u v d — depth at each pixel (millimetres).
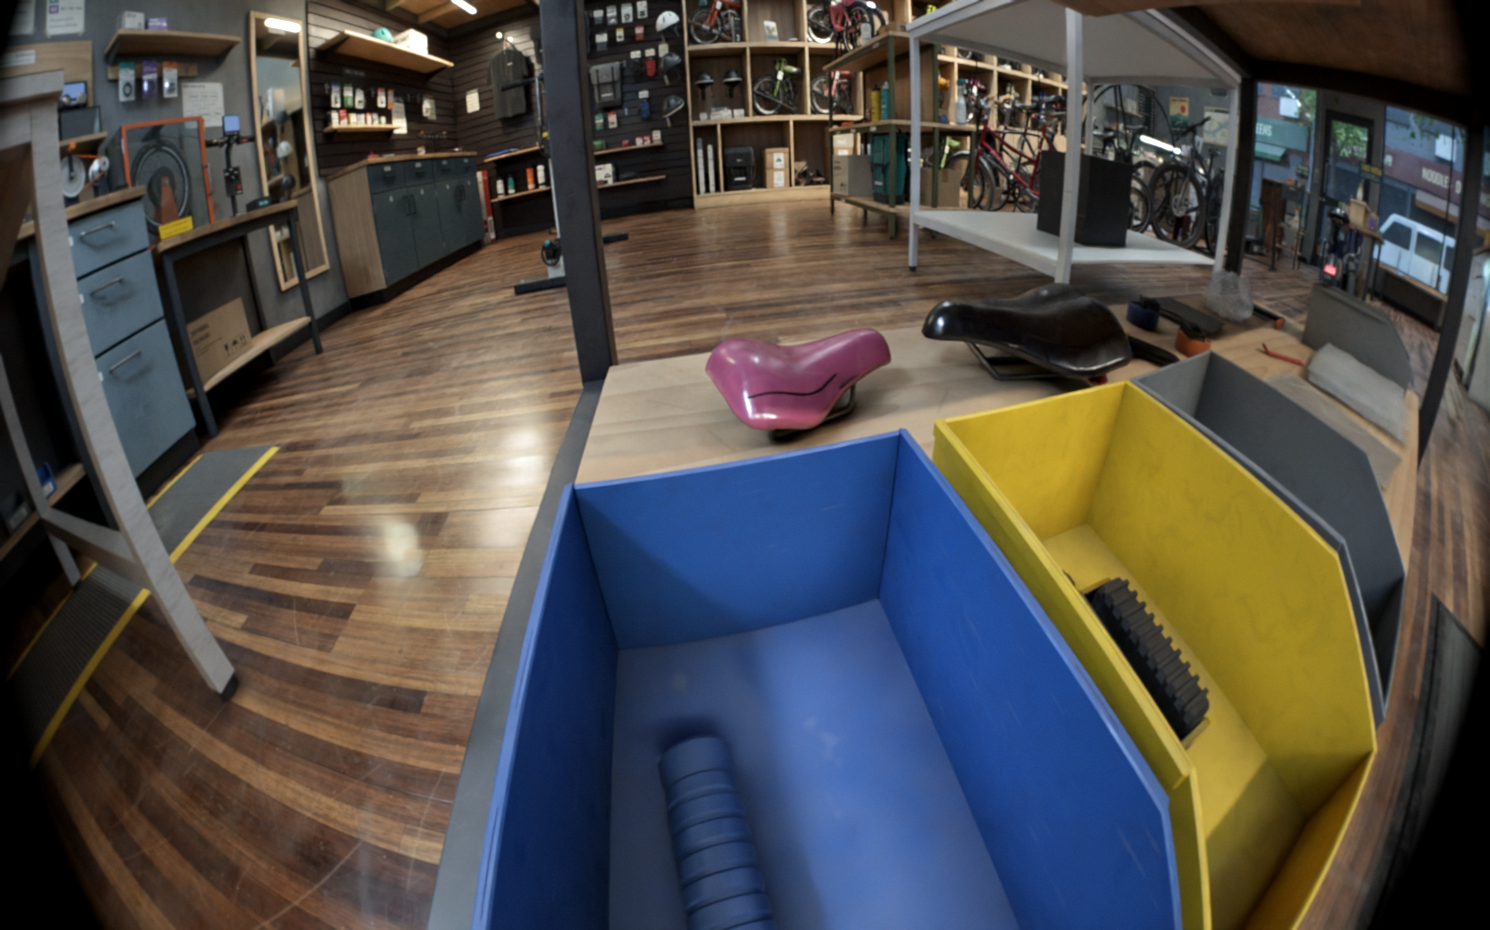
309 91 1798
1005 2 968
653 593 207
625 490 185
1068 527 248
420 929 185
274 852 168
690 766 139
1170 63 1019
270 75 1407
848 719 179
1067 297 433
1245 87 578
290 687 336
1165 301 643
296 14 1521
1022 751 105
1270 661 89
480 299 2080
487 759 179
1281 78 451
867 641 214
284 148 1635
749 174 4477
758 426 338
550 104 462
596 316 557
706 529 198
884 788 148
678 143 4515
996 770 118
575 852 102
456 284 2567
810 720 181
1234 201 706
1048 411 210
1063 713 89
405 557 582
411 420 991
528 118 4158
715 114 4368
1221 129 4501
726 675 205
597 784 139
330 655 399
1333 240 765
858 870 122
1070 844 75
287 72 1549
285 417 1047
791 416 345
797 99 4600
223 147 1149
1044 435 216
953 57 4280
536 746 99
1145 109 5981
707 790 132
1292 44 343
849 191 3074
